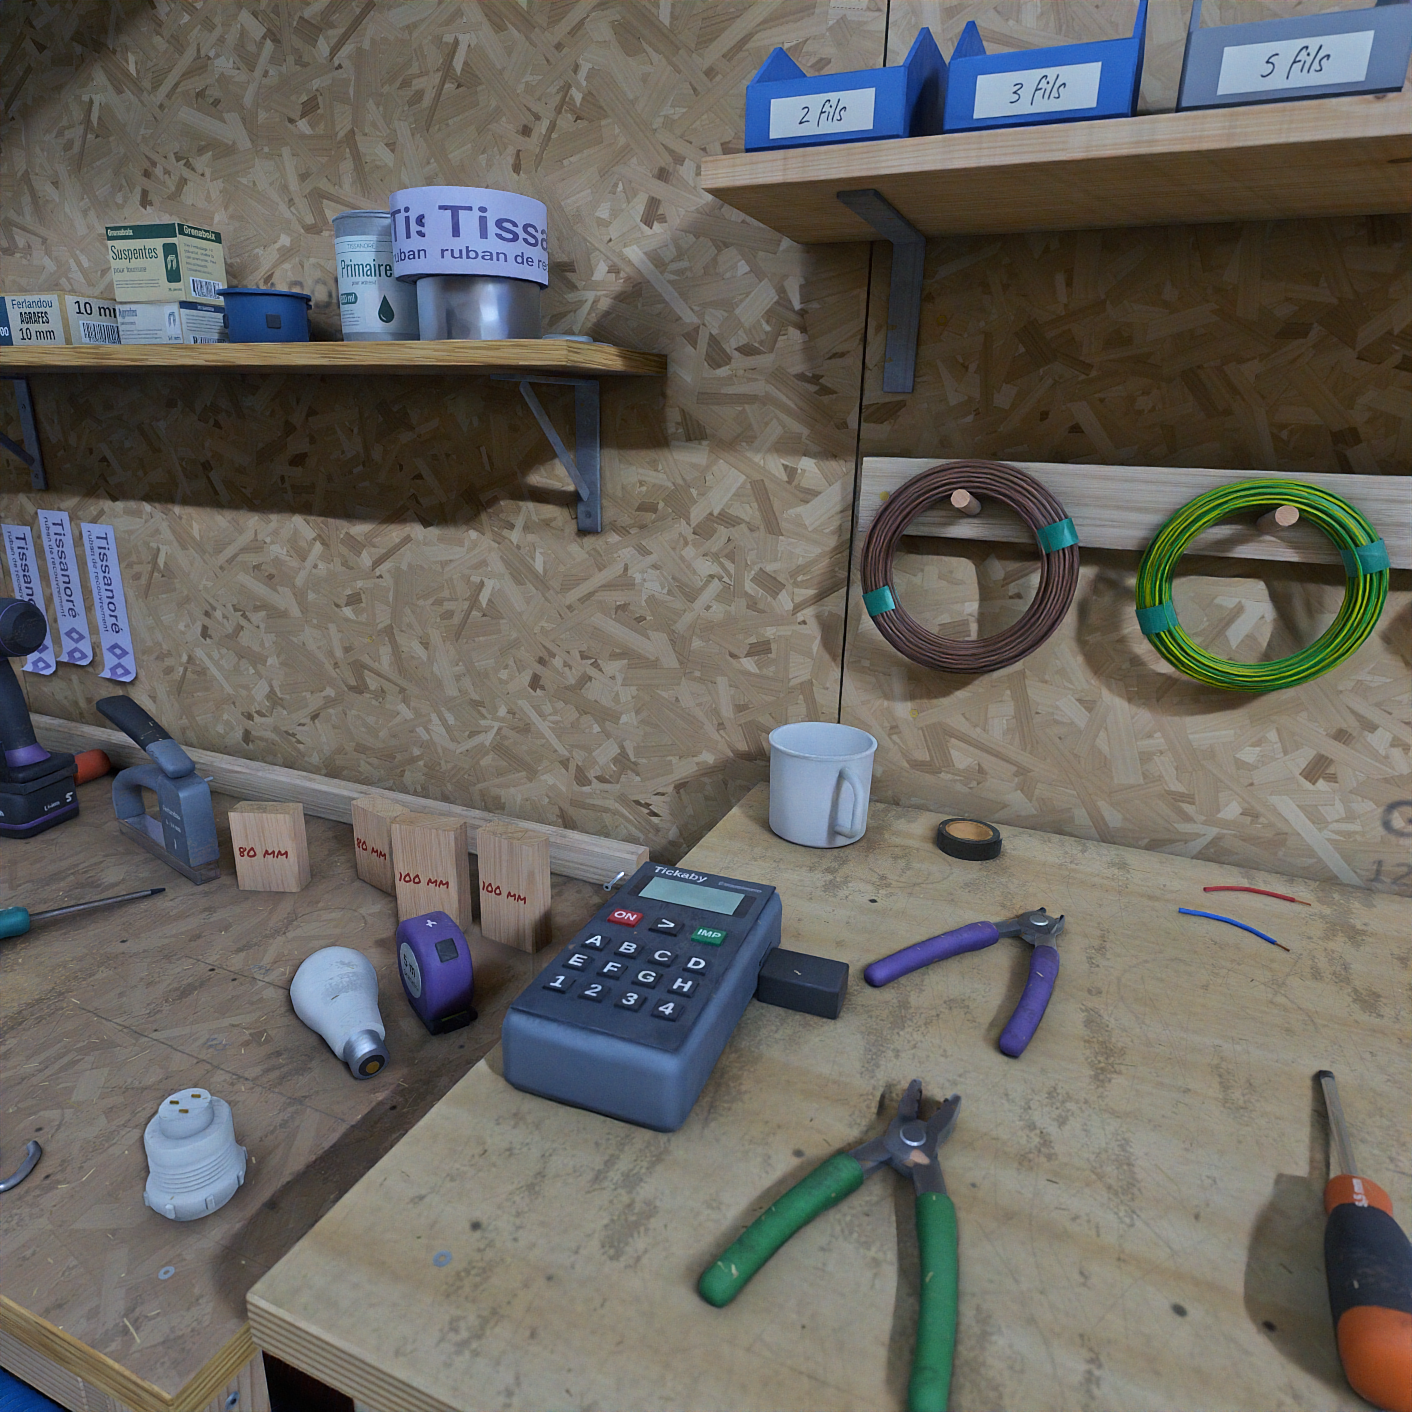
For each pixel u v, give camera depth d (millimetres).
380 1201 403
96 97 993
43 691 1311
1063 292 680
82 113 1007
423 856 795
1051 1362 340
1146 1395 330
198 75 934
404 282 774
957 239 699
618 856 881
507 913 789
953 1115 443
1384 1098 478
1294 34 453
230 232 969
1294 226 617
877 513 736
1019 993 560
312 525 1029
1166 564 662
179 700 1198
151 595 1166
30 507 1216
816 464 786
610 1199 407
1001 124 512
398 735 1060
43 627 947
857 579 798
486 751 1014
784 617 834
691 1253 382
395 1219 395
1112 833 768
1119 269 662
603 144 788
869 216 616
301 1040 673
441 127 843
